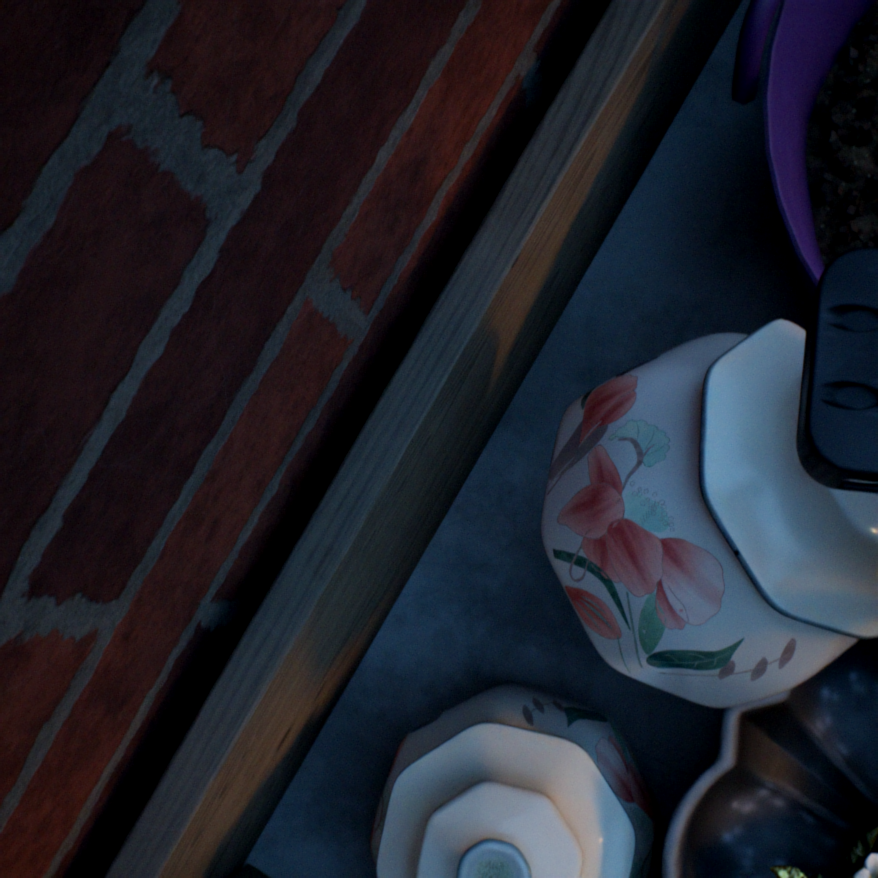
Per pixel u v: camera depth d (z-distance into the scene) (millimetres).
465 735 521
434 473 530
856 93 549
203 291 315
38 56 208
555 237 503
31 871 429
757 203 609
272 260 345
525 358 586
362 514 457
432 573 613
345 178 362
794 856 571
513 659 603
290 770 589
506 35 426
